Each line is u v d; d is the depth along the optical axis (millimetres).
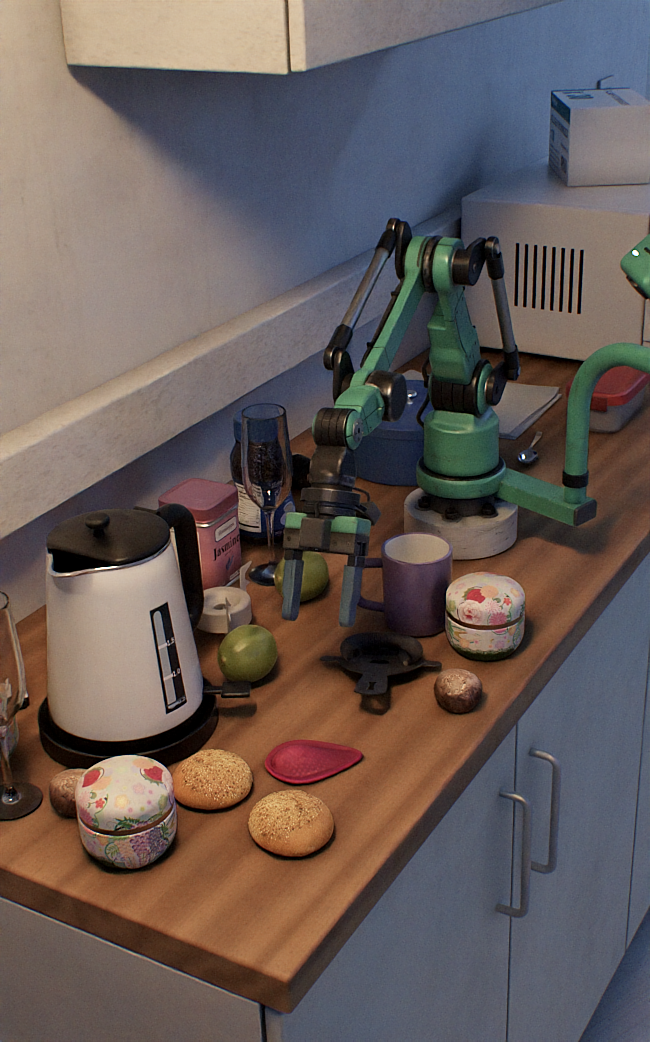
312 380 2120
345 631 1568
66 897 1191
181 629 1339
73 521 1340
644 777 2066
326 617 1599
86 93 1546
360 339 2231
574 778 1731
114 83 1584
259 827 1219
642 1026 2195
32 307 1537
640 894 2201
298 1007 1136
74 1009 1256
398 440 1891
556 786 1547
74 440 1567
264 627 1583
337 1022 1215
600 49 2923
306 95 1947
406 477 1914
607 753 1849
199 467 1893
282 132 1912
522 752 1526
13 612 1610
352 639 1500
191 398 1755
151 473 1797
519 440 2056
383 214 2217
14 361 1529
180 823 1266
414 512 1736
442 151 2359
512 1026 1704
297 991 1104
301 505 1878
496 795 1476
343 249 2125
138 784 1188
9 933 1259
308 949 1114
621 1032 2186
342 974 1204
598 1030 2191
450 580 1542
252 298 1927
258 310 1915
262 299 1950
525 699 1467
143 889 1186
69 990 1247
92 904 1176
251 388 1876
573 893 1836
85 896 1182
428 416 1714
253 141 1854
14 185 1475
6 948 1272
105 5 1436
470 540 1701
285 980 1087
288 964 1100
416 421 1904
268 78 1856
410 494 1785
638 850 2127
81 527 1323
